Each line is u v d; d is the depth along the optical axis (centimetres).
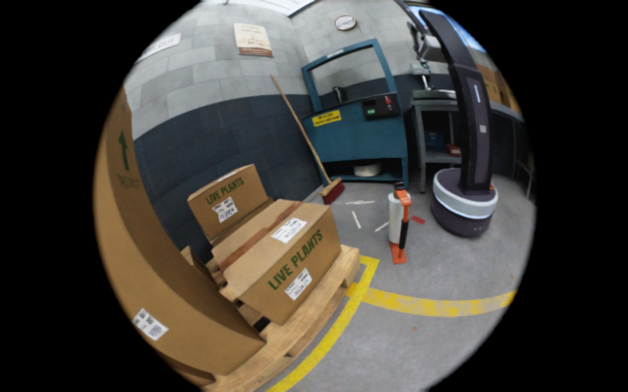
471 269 29.3
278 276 32.6
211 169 77.0
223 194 52.5
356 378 15.3
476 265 28.4
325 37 102.7
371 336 30.8
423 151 80.9
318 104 140.4
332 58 99.5
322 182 163.6
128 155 9.7
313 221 43.4
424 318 27.1
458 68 16.4
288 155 130.6
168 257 18.5
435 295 32.8
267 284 29.8
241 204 59.4
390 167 145.6
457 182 54.1
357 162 148.1
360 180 154.2
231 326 20.9
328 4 54.5
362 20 63.2
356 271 58.7
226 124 80.6
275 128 115.6
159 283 9.6
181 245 59.3
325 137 129.5
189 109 55.2
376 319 36.7
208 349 11.5
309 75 124.3
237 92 80.8
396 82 102.4
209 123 70.1
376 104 84.4
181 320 10.3
